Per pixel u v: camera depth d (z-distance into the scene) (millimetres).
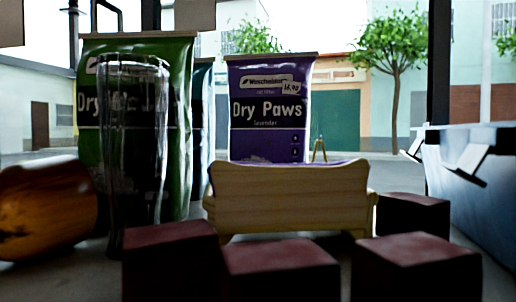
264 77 545
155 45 436
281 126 529
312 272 183
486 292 256
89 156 413
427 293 188
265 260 190
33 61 784
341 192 327
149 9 935
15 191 286
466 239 382
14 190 286
